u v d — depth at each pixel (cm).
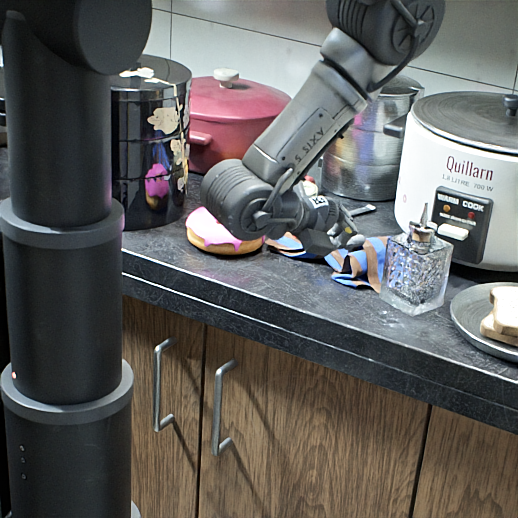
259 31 162.5
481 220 121.3
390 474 122.4
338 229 108.2
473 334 114.2
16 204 93.0
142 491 145.4
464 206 121.6
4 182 139.9
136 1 85.3
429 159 123.6
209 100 146.8
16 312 97.4
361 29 90.9
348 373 116.1
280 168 95.1
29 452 103.4
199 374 130.7
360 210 142.1
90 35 82.1
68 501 106.0
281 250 127.8
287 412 126.2
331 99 93.8
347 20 91.9
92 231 92.9
